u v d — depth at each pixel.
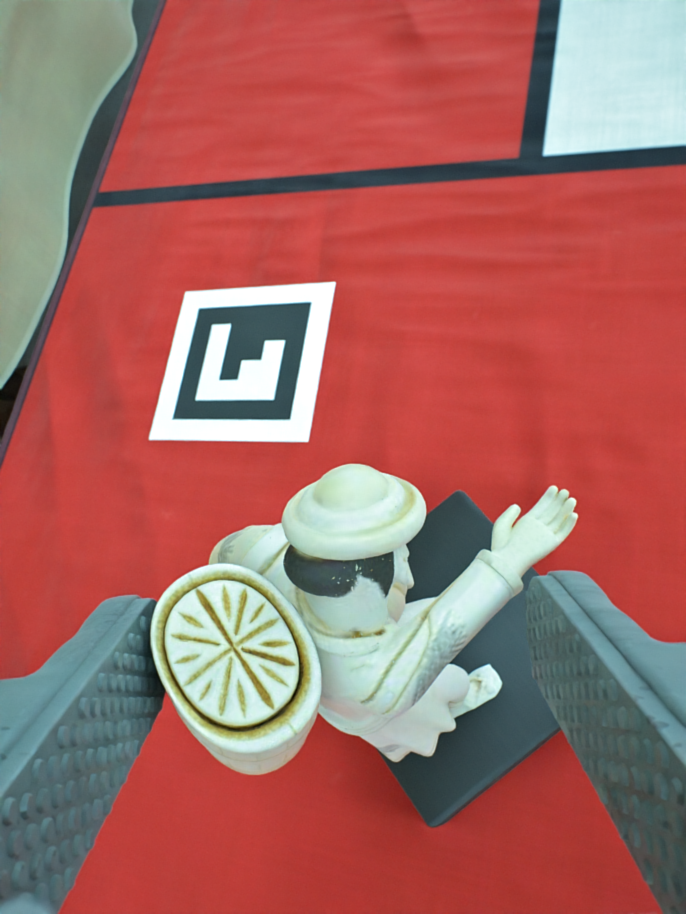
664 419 0.274
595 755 0.117
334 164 0.373
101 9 0.431
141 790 0.287
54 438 0.366
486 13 0.378
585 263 0.308
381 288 0.336
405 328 0.324
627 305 0.295
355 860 0.253
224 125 0.410
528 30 0.364
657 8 0.344
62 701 0.108
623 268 0.302
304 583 0.139
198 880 0.267
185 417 0.345
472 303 0.318
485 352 0.308
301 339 0.340
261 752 0.133
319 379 0.329
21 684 0.114
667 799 0.089
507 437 0.291
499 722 0.242
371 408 0.315
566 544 0.269
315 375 0.330
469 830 0.246
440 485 0.293
